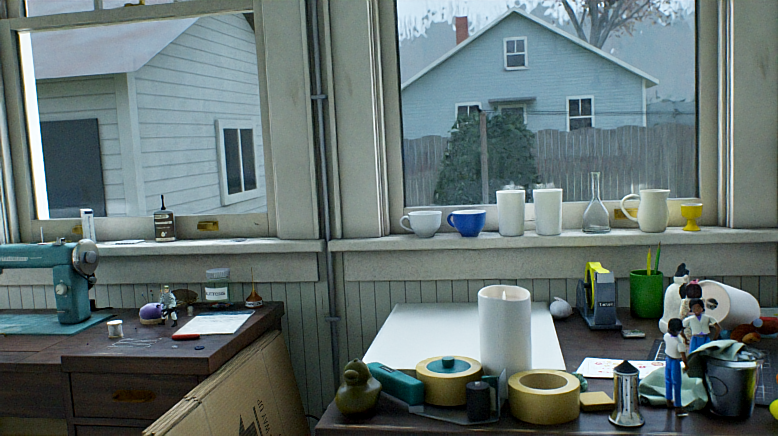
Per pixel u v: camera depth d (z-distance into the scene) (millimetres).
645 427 1005
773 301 1669
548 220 1689
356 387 1105
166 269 1936
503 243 1707
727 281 1683
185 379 1416
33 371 1466
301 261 1860
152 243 1925
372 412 1115
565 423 1034
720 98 1655
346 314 1872
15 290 2054
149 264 1944
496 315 1128
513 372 1134
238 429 1394
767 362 1235
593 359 1307
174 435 1174
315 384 1913
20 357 1510
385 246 1763
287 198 1844
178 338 1521
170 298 1633
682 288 1418
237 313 1719
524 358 1140
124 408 1451
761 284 1670
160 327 1637
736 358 1037
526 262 1750
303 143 1818
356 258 1831
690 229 1644
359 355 1880
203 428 1268
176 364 1401
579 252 1723
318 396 1916
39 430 2032
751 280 1673
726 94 1646
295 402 1711
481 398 1037
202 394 1310
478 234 1749
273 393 1597
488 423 1049
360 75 1769
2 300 2067
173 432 1174
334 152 1795
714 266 1669
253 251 1831
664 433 982
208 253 1856
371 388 1113
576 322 1568
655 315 1565
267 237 1926
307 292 1885
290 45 1793
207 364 1389
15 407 1500
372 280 1830
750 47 1595
